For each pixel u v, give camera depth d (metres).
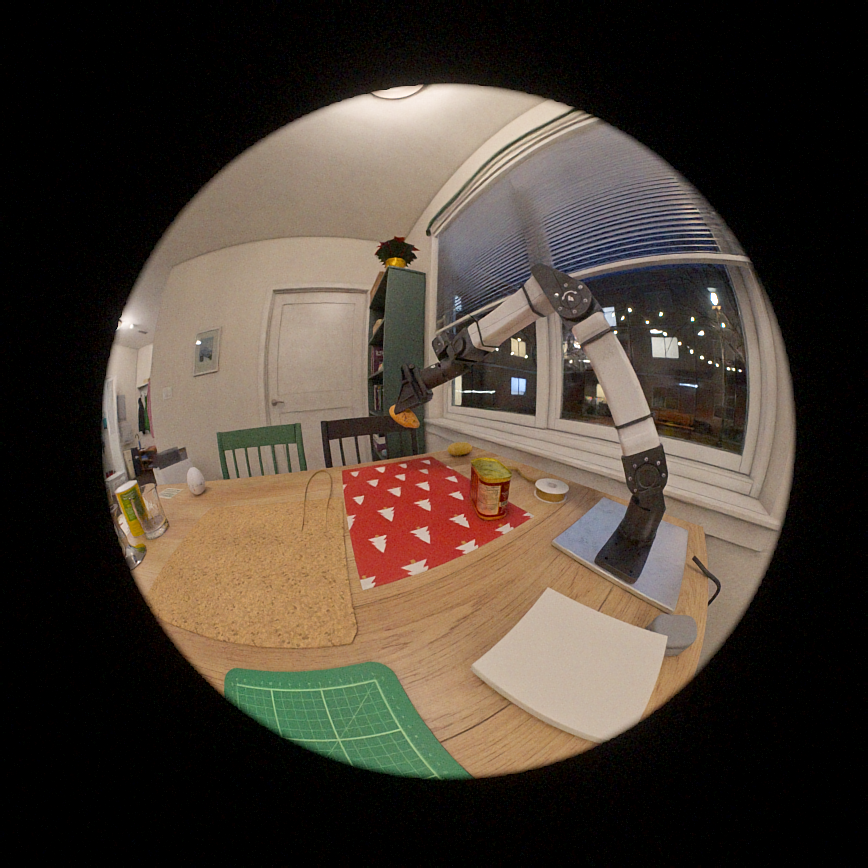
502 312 0.321
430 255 1.027
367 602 0.153
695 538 0.131
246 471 1.198
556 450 0.550
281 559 0.175
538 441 0.665
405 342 1.126
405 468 0.557
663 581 0.101
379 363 1.556
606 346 0.198
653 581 0.110
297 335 1.339
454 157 0.457
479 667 0.068
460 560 0.228
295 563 0.178
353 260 1.356
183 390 0.687
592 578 0.162
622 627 0.064
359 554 0.225
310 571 0.173
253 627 0.067
